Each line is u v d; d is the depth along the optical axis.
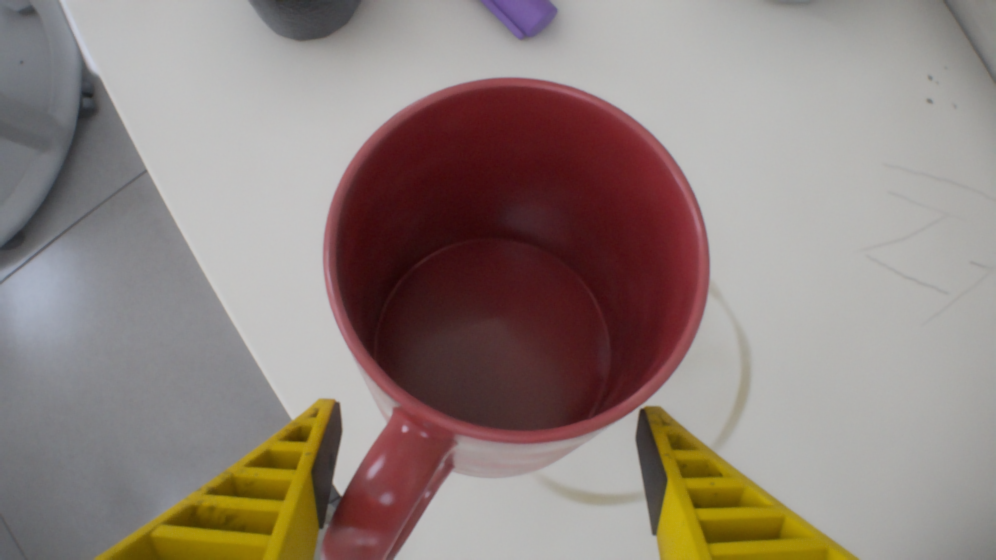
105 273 1.199
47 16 1.134
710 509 0.141
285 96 0.349
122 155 1.207
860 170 0.353
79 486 1.183
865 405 0.348
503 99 0.179
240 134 0.348
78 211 1.202
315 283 0.346
